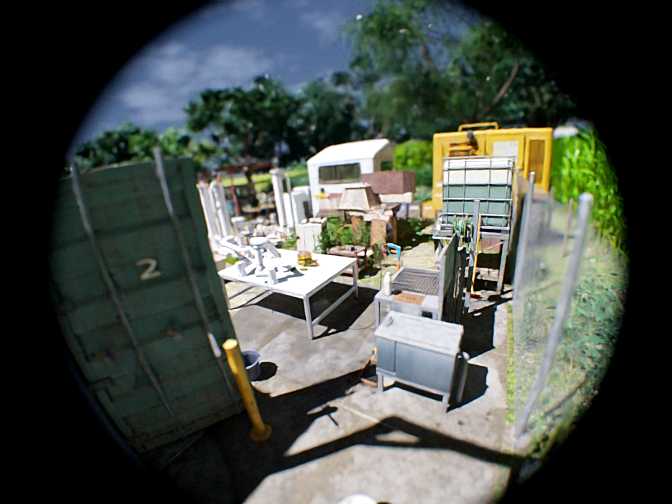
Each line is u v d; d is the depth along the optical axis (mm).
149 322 1722
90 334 1507
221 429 2128
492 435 1842
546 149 4811
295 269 3826
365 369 2724
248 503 1524
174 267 1739
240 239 6323
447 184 3745
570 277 1268
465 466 1649
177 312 1820
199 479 1678
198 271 1825
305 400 2404
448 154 5909
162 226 1607
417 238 7233
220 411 2168
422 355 2012
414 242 6900
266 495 1586
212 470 1760
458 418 2045
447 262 2469
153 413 1867
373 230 6069
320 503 1525
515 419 1866
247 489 1626
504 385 2292
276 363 2931
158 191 1557
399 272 3152
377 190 6603
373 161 6729
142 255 1581
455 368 2088
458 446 1810
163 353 1793
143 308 1652
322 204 6984
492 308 3568
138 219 1543
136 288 1615
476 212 2945
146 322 1710
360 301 4124
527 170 5158
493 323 3237
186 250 1758
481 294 3975
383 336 2149
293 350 3125
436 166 6162
